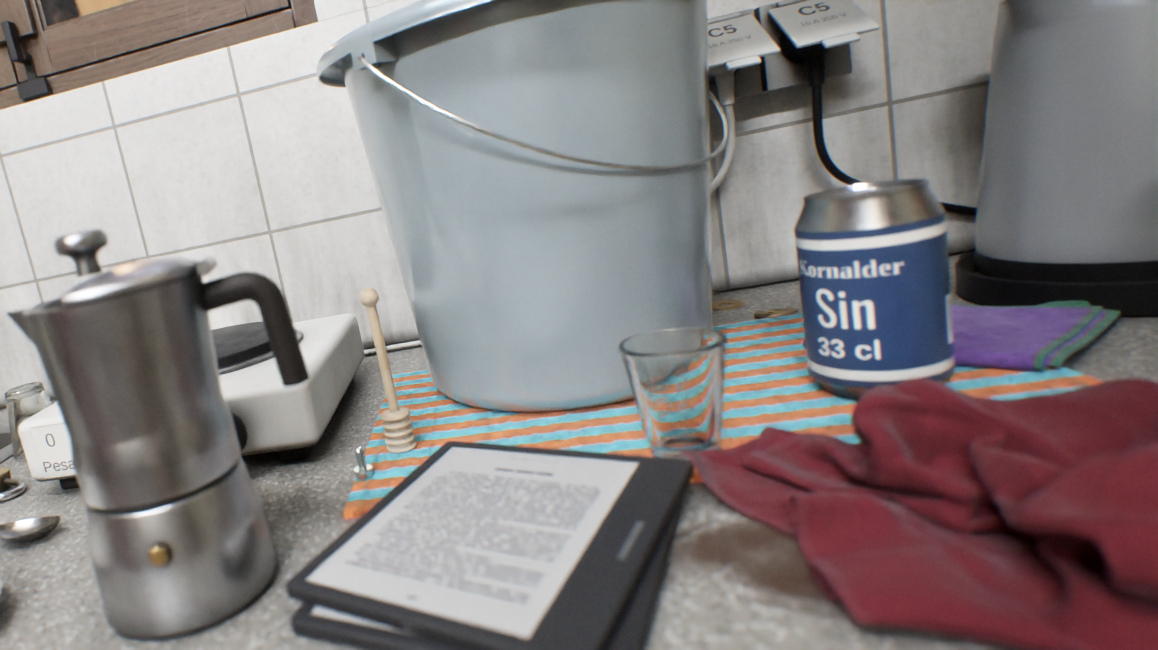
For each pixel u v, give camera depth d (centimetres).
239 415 49.2
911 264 36.5
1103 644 20.6
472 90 42.2
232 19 82.3
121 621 32.7
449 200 45.6
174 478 31.4
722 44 59.6
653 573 28.0
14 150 82.8
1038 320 44.5
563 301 44.5
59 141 81.4
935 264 36.7
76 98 79.9
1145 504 21.4
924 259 36.5
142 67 85.7
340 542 34.4
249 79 75.7
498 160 43.0
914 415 29.9
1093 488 22.3
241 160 77.7
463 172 44.3
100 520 32.3
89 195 82.1
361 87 48.6
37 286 86.0
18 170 83.2
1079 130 45.0
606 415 45.6
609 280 43.9
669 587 28.3
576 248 43.4
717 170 68.7
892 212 36.4
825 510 28.8
